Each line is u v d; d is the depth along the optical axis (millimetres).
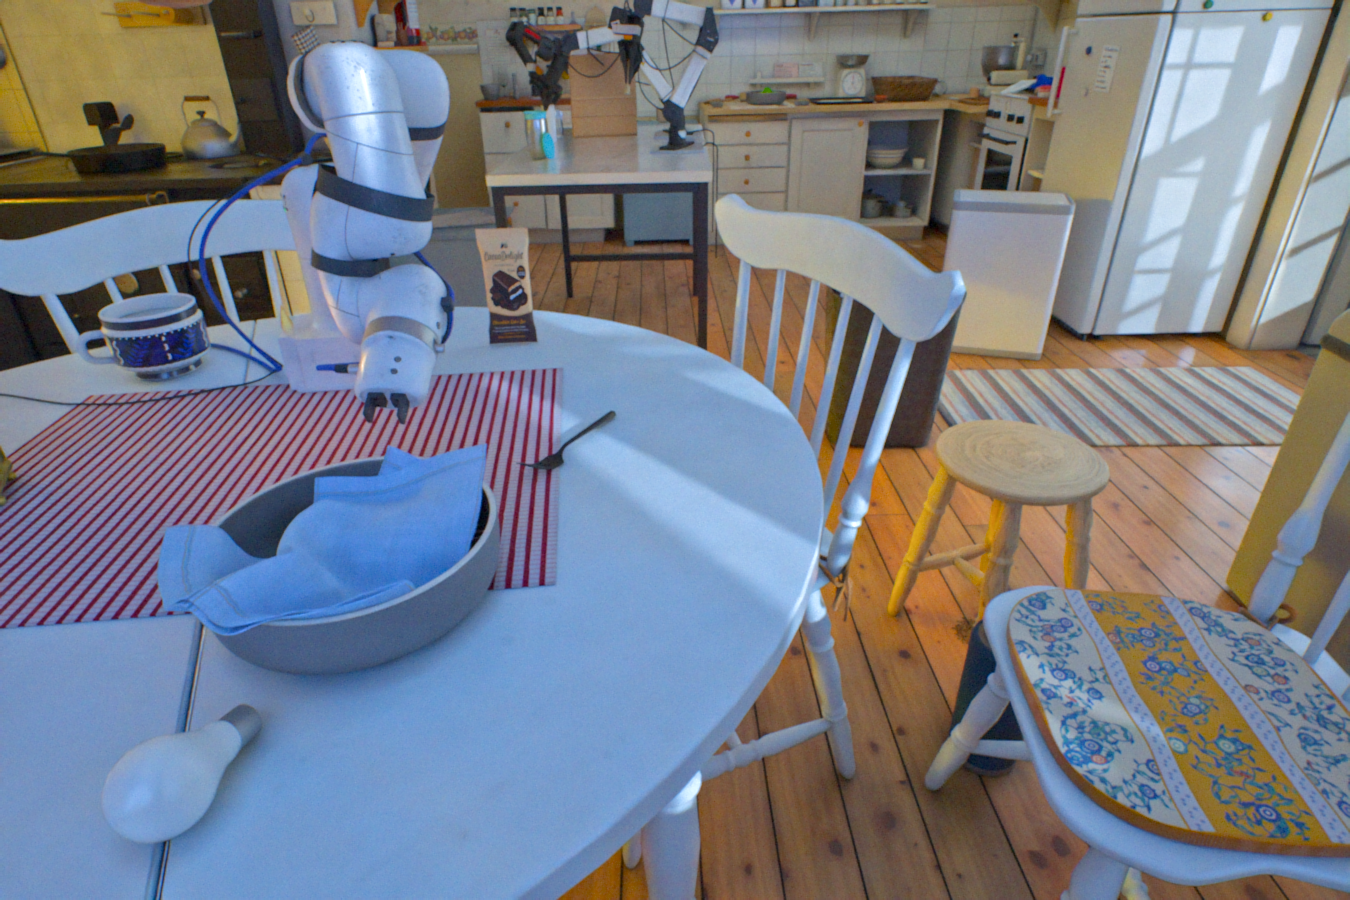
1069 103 3208
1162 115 2782
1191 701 899
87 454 903
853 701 1517
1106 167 2957
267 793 488
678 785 510
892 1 4662
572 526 748
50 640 621
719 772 1225
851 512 1093
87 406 1025
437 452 887
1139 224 2967
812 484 806
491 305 1166
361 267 811
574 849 450
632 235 4830
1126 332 3176
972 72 4842
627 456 870
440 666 584
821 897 1175
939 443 1509
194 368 1130
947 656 1619
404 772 500
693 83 2666
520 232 1127
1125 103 2829
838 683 1264
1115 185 2905
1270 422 2511
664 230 4816
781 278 1265
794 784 1353
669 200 4730
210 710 551
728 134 4464
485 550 609
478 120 4962
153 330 1057
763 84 4866
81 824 472
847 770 1343
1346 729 860
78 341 1055
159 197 2419
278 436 934
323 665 546
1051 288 2900
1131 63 2788
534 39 4432
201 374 1122
